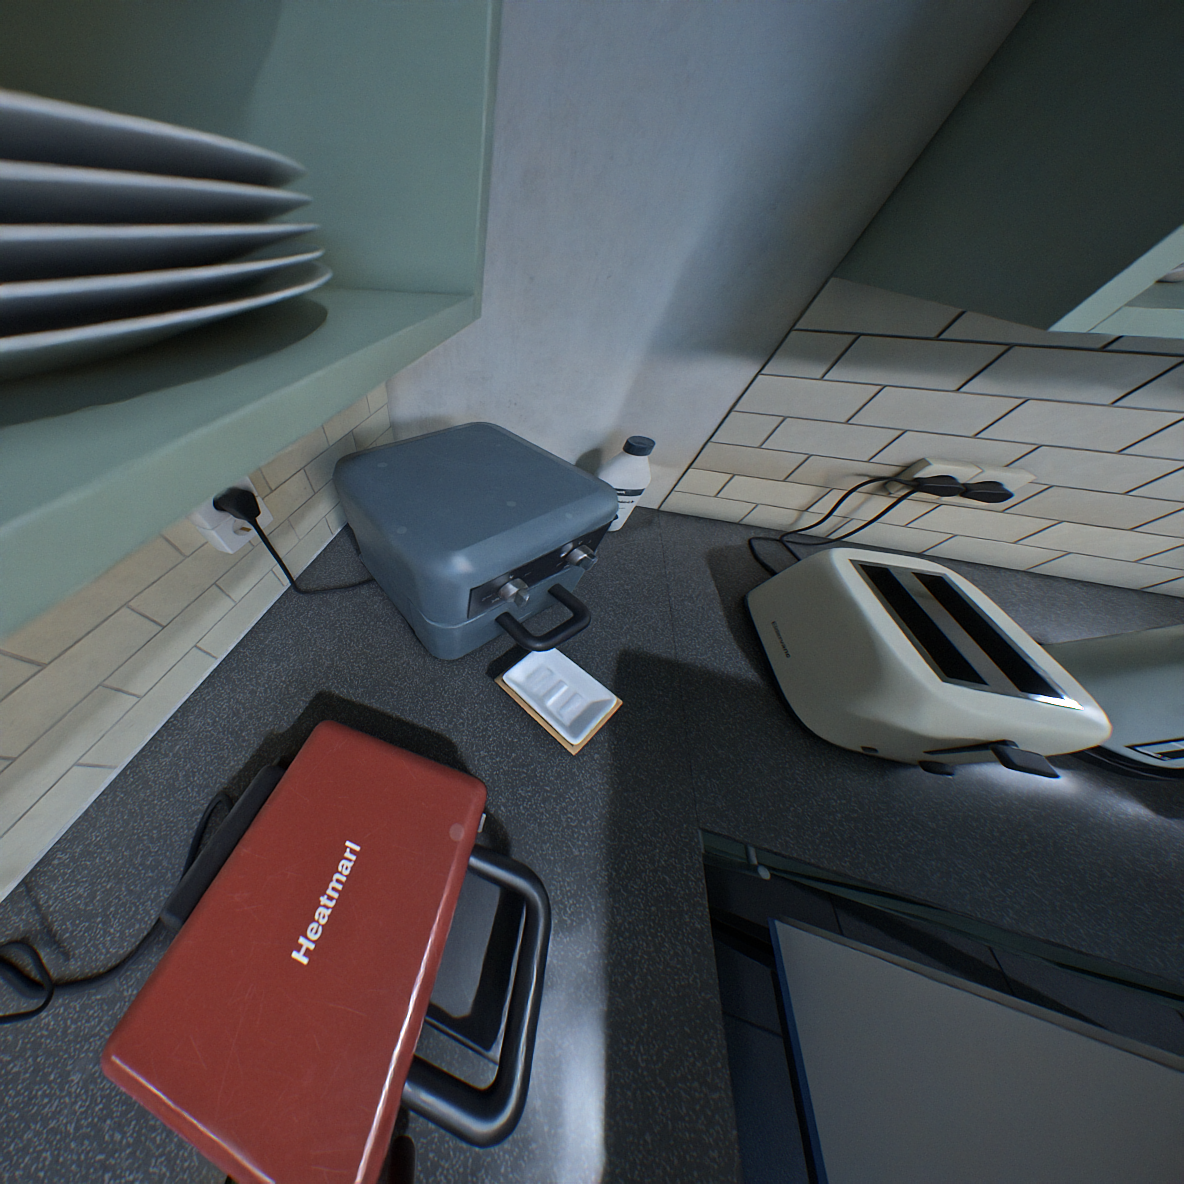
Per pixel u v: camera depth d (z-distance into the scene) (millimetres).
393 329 142
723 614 602
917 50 327
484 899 325
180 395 87
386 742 376
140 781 415
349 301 188
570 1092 270
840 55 339
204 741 447
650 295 521
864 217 410
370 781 344
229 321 149
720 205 434
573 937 328
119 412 79
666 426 667
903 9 315
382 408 782
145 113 185
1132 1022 749
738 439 641
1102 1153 175
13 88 192
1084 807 407
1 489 56
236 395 87
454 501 402
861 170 386
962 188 309
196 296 98
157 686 442
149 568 389
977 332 452
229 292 152
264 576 572
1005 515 615
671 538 746
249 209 89
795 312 491
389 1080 225
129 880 353
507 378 680
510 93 412
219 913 278
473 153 163
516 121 427
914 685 357
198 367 103
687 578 662
